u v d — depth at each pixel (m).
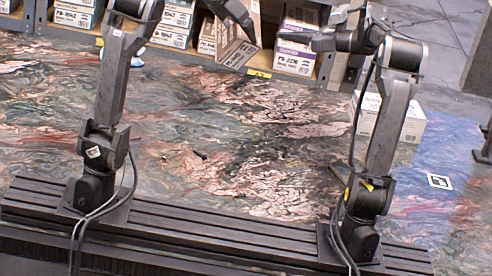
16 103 1.860
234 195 1.703
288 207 1.704
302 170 1.855
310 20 2.409
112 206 1.431
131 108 1.953
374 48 1.712
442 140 2.154
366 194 1.450
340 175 1.870
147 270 1.457
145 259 1.456
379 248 1.554
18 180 1.518
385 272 1.487
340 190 1.810
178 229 1.489
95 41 2.388
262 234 1.536
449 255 1.662
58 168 1.655
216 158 1.824
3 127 1.753
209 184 1.721
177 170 1.745
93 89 2.001
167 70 2.189
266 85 2.233
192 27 2.454
